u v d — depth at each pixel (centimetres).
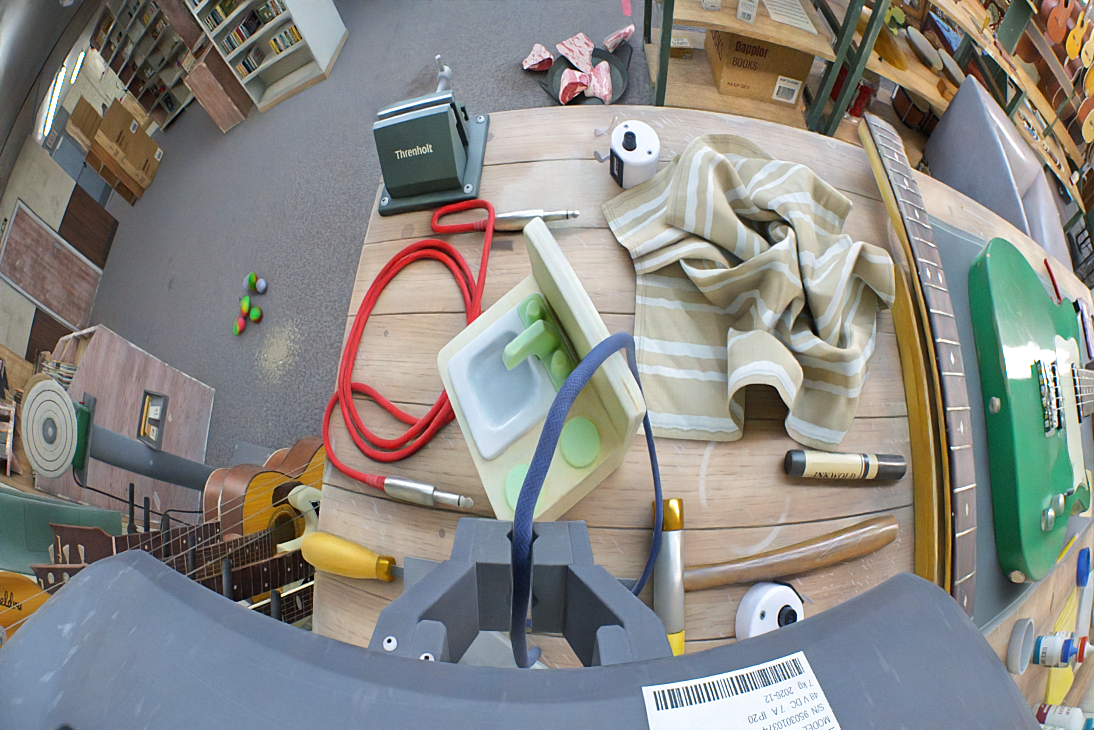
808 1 98.0
